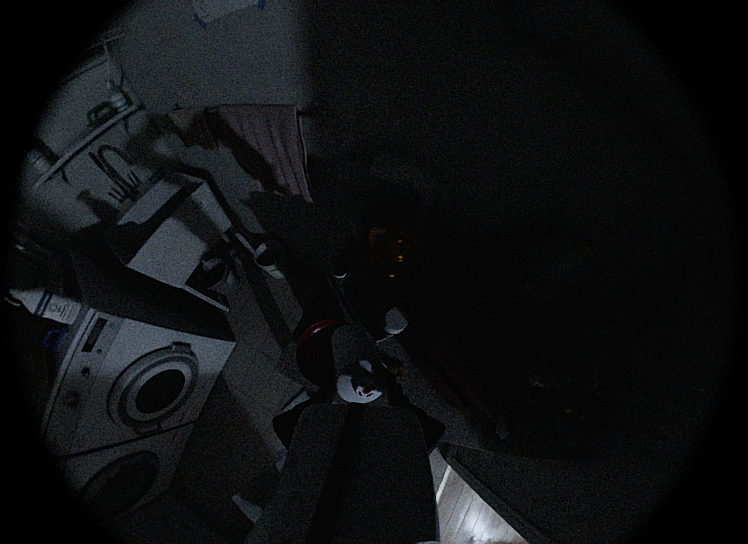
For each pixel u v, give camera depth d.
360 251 0.527
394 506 0.059
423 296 0.486
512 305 0.422
